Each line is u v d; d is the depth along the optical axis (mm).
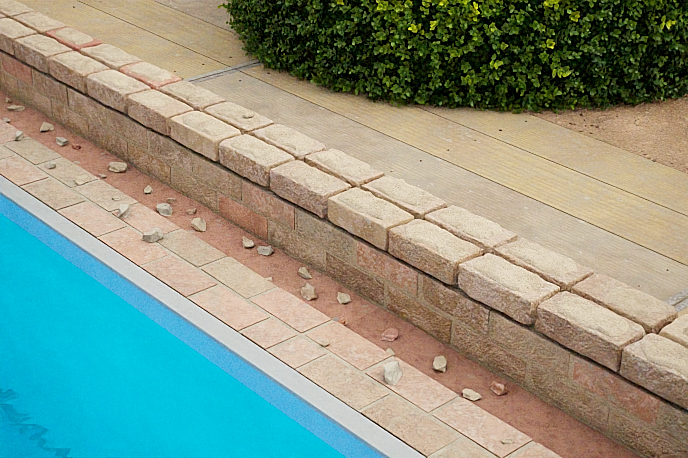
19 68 4276
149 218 3498
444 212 3080
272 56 4749
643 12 4323
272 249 3402
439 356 2920
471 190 3816
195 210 3600
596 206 3730
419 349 2969
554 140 4181
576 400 2700
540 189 3831
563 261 2851
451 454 2556
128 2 5507
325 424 2692
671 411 2502
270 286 3167
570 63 4332
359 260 3139
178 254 3311
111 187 3678
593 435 2668
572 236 3551
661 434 2543
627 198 3783
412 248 2960
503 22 4262
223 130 3530
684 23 4403
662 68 4453
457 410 2697
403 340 3008
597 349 2602
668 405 2505
